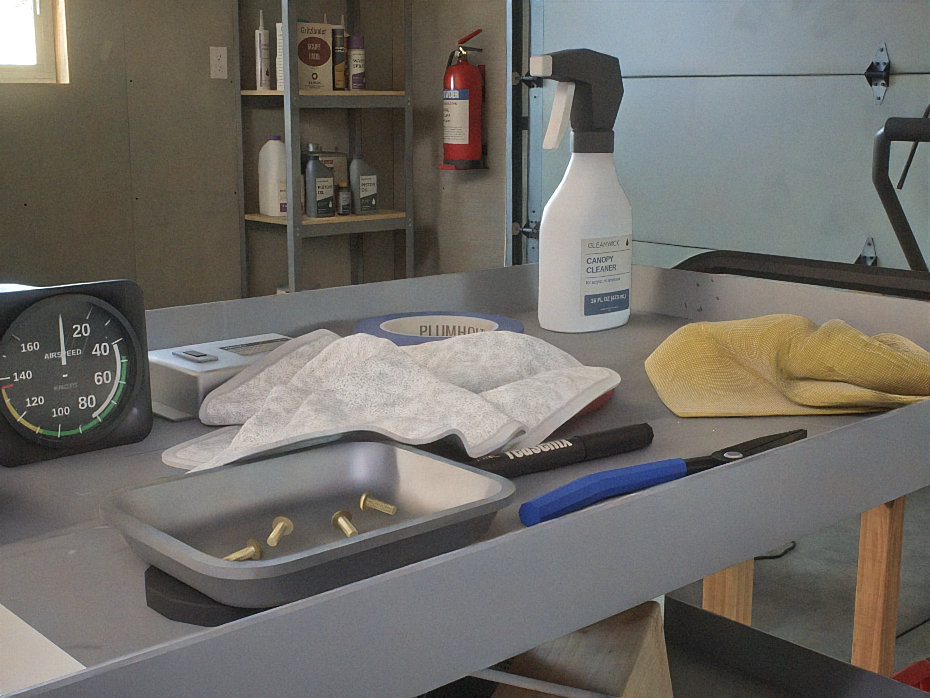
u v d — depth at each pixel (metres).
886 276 0.952
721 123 3.877
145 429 0.654
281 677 0.345
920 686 1.301
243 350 0.748
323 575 0.424
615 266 0.962
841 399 0.701
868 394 0.692
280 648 0.343
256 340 0.781
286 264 4.890
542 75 0.908
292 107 4.367
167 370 0.715
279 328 0.889
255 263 4.793
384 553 0.441
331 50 4.495
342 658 0.359
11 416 0.604
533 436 0.633
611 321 0.970
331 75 4.511
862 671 0.939
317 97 4.436
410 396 0.633
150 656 0.315
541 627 0.416
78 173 4.258
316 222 4.512
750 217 3.844
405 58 4.673
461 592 0.388
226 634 0.330
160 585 0.441
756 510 0.494
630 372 0.823
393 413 0.621
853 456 0.540
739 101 3.818
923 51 3.362
